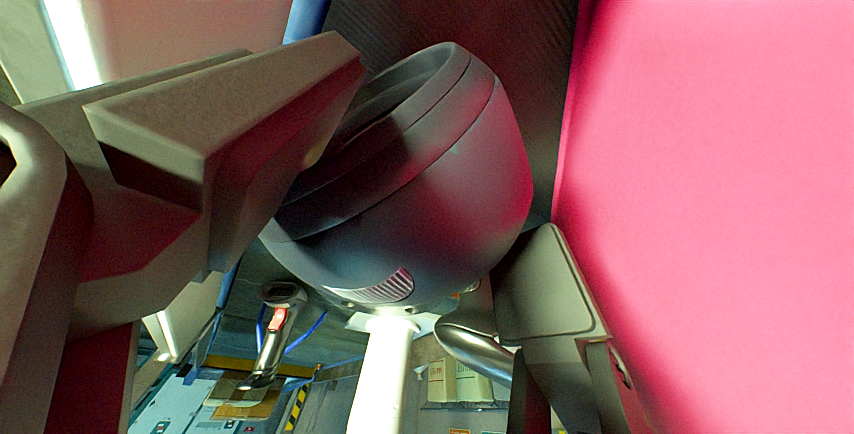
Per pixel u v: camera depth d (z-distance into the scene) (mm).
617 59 92
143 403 3120
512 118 51
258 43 103
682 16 62
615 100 99
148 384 496
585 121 127
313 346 715
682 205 76
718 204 64
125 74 64
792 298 52
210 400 861
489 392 2019
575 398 55
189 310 279
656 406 107
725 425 76
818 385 51
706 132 63
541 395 60
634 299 112
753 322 62
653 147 83
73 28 53
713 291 72
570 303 58
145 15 60
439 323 165
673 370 94
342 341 655
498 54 128
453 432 2281
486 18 117
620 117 98
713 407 79
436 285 53
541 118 154
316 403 2209
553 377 57
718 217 65
